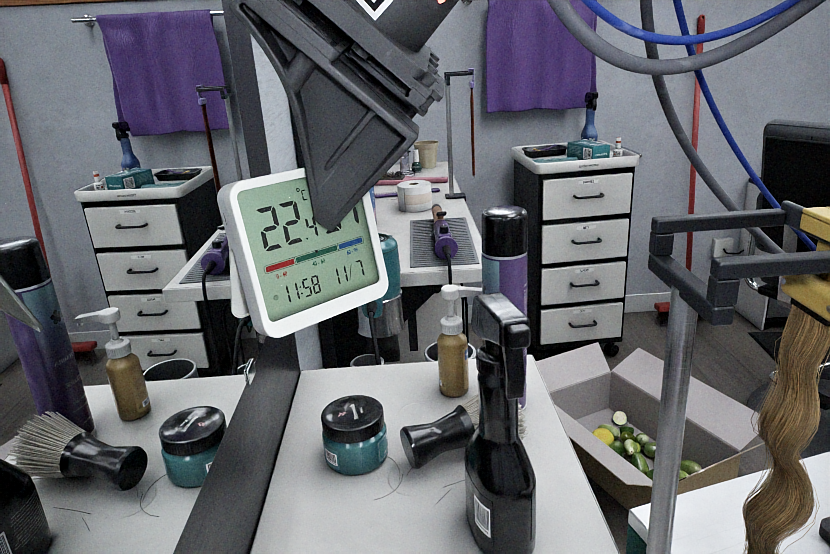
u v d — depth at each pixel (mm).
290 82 285
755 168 2683
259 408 628
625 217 2320
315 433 721
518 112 2561
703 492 558
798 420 313
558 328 2416
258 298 316
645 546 528
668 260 315
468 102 2540
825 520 509
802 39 2497
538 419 721
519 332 436
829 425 1974
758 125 2616
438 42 2452
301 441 709
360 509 601
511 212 653
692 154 486
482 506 520
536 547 545
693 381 1944
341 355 1260
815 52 2517
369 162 314
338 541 565
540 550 542
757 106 2587
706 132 2619
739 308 2822
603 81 2528
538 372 819
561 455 659
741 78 2543
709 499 550
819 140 1589
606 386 2147
